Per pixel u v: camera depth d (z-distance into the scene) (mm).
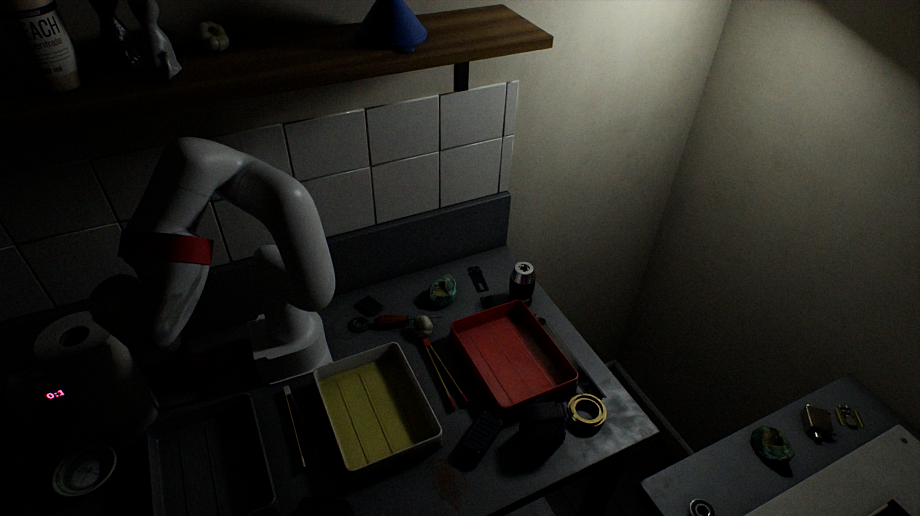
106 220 980
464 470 994
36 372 1011
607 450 1032
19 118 684
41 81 717
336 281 1280
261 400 1089
